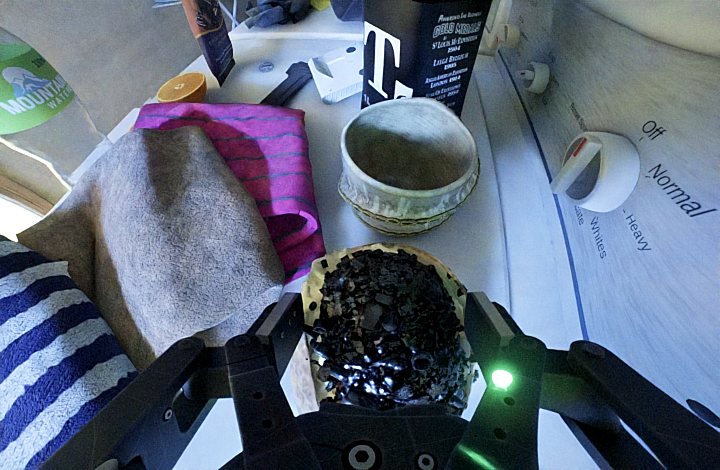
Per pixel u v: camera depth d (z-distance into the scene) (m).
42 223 0.188
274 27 0.555
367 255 0.141
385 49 0.216
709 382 0.095
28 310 0.119
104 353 0.119
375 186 0.153
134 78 1.291
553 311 0.178
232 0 1.957
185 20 1.547
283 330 0.099
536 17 0.265
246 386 0.057
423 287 0.113
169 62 1.515
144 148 0.191
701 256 0.097
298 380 0.116
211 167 0.199
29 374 0.105
